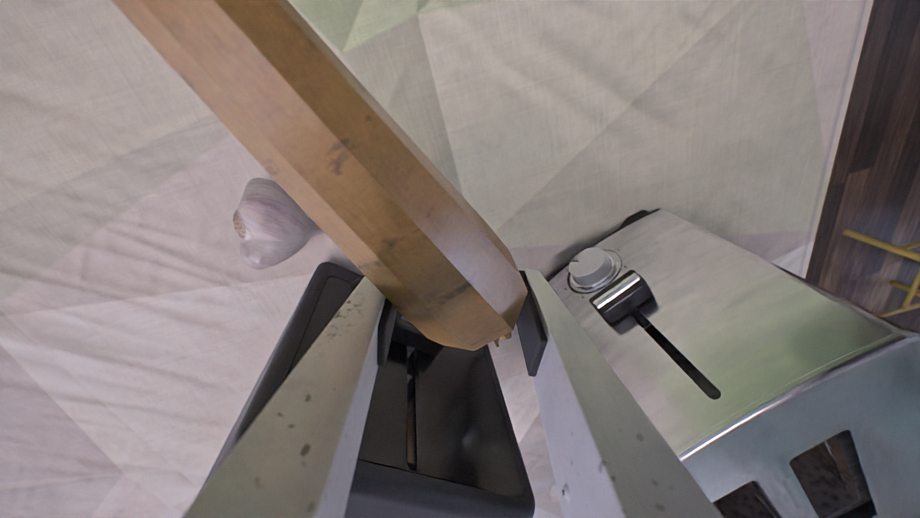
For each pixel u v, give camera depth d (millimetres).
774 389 180
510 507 203
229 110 57
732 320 217
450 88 277
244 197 249
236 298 328
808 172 361
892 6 1106
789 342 191
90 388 347
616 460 55
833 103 331
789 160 352
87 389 347
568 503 65
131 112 252
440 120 286
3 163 254
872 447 210
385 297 89
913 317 1825
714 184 351
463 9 255
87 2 223
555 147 310
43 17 223
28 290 297
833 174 1354
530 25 266
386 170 65
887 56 1176
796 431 189
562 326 86
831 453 251
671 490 52
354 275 314
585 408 64
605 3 267
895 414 197
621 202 344
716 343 212
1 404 340
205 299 324
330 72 59
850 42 308
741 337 207
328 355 67
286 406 56
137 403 363
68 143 255
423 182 71
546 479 536
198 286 317
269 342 355
